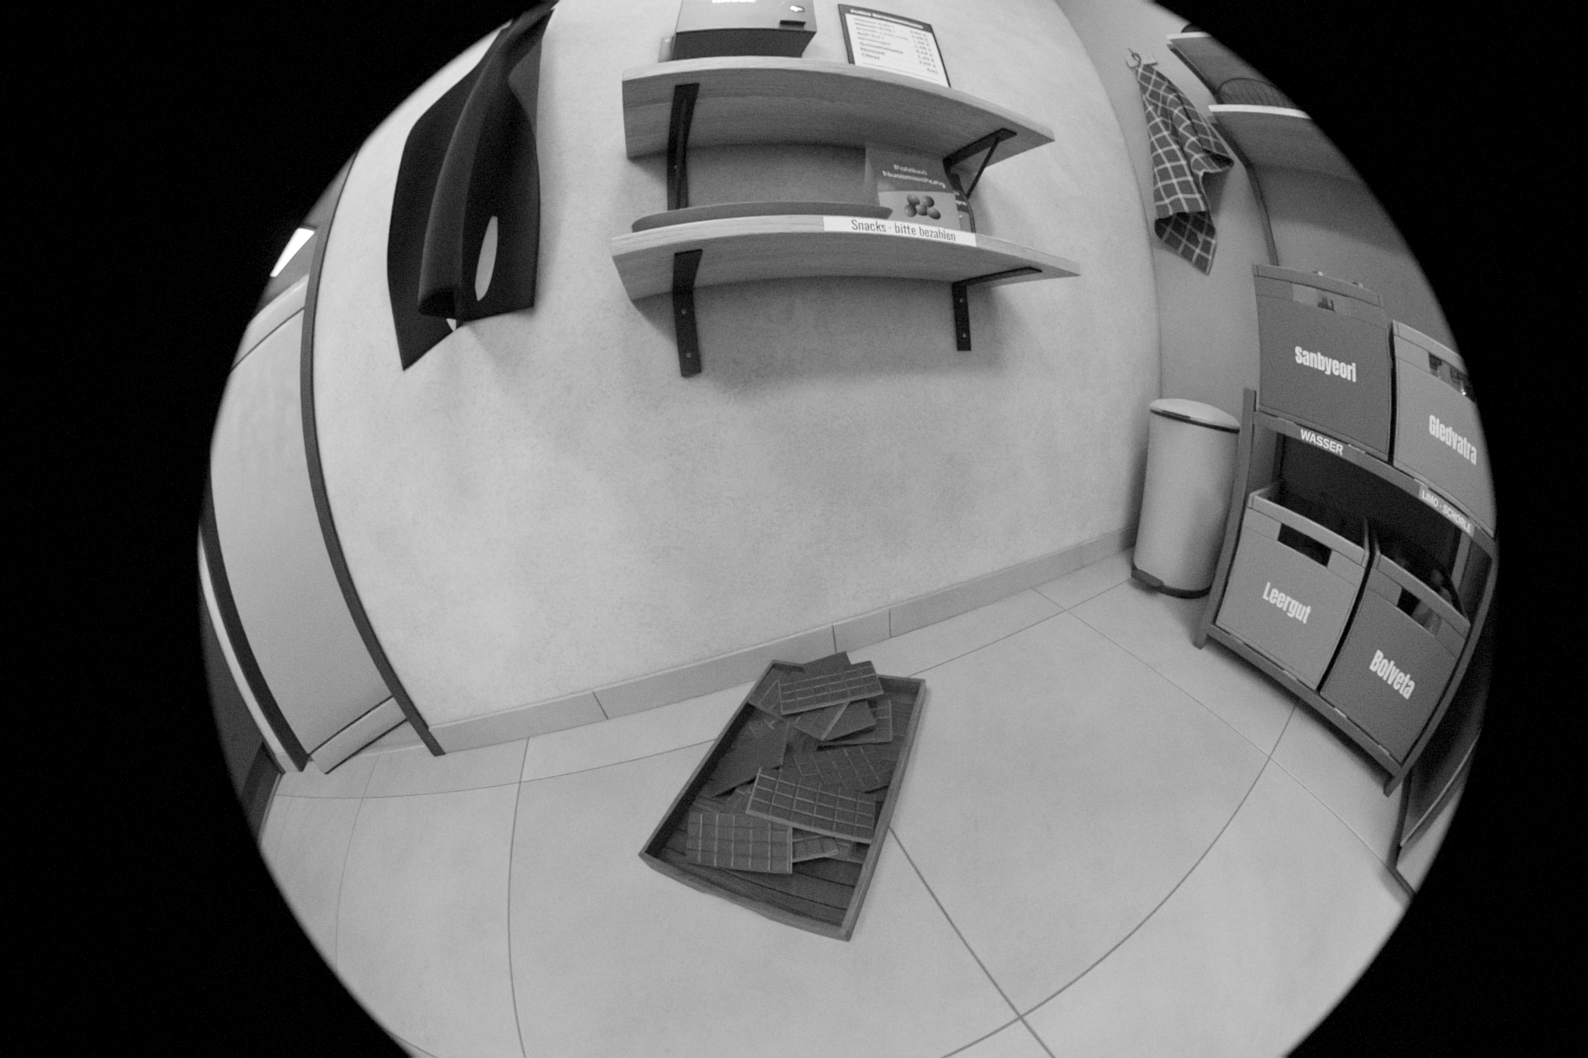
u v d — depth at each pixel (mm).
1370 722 265
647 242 290
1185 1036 115
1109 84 411
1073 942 307
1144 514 949
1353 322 179
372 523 384
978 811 514
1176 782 464
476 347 391
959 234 395
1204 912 263
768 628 787
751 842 450
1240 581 590
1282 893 208
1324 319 239
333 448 284
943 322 672
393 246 185
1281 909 188
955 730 658
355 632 500
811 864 458
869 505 767
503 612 567
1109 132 538
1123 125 520
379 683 563
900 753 581
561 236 376
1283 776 374
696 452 615
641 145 322
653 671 728
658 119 268
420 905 245
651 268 357
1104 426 929
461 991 151
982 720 669
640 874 437
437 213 169
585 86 212
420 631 493
